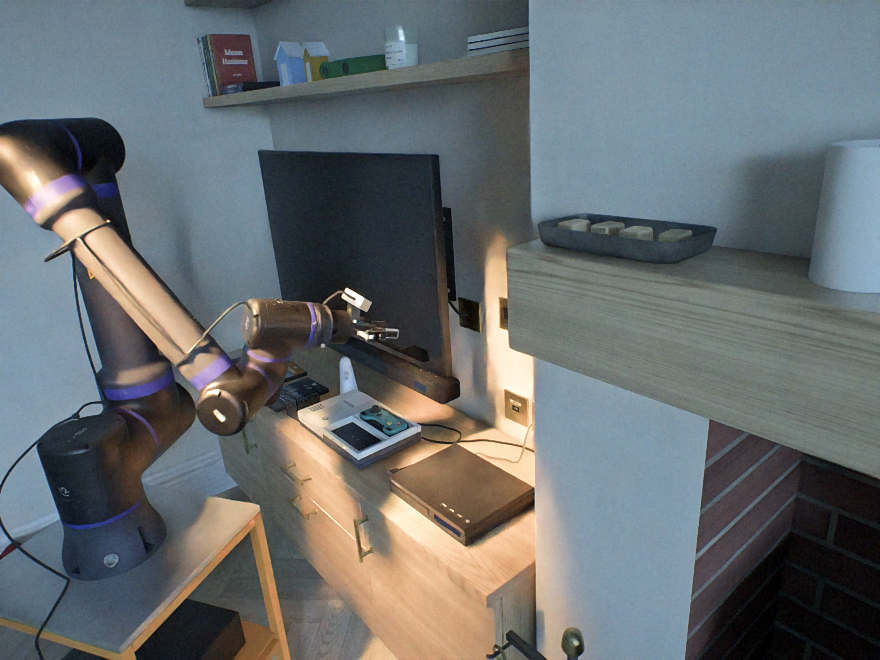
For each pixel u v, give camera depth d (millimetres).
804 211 616
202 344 1131
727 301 548
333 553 1735
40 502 2083
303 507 1831
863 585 1029
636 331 634
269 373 1238
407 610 1443
